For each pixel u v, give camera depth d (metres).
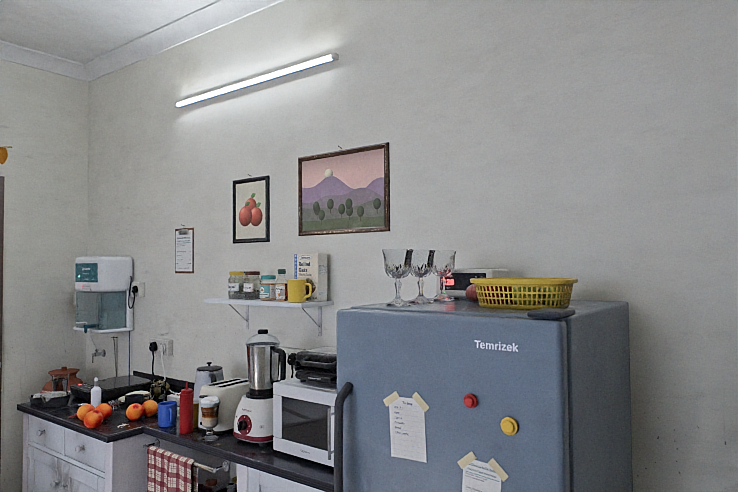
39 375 3.414
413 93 2.142
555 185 1.801
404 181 2.158
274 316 2.580
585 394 1.227
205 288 2.898
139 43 3.232
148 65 3.276
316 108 2.449
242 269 2.724
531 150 1.852
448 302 1.626
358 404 1.402
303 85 2.501
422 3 2.126
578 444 1.175
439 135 2.068
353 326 1.418
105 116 3.568
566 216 1.778
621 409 1.501
